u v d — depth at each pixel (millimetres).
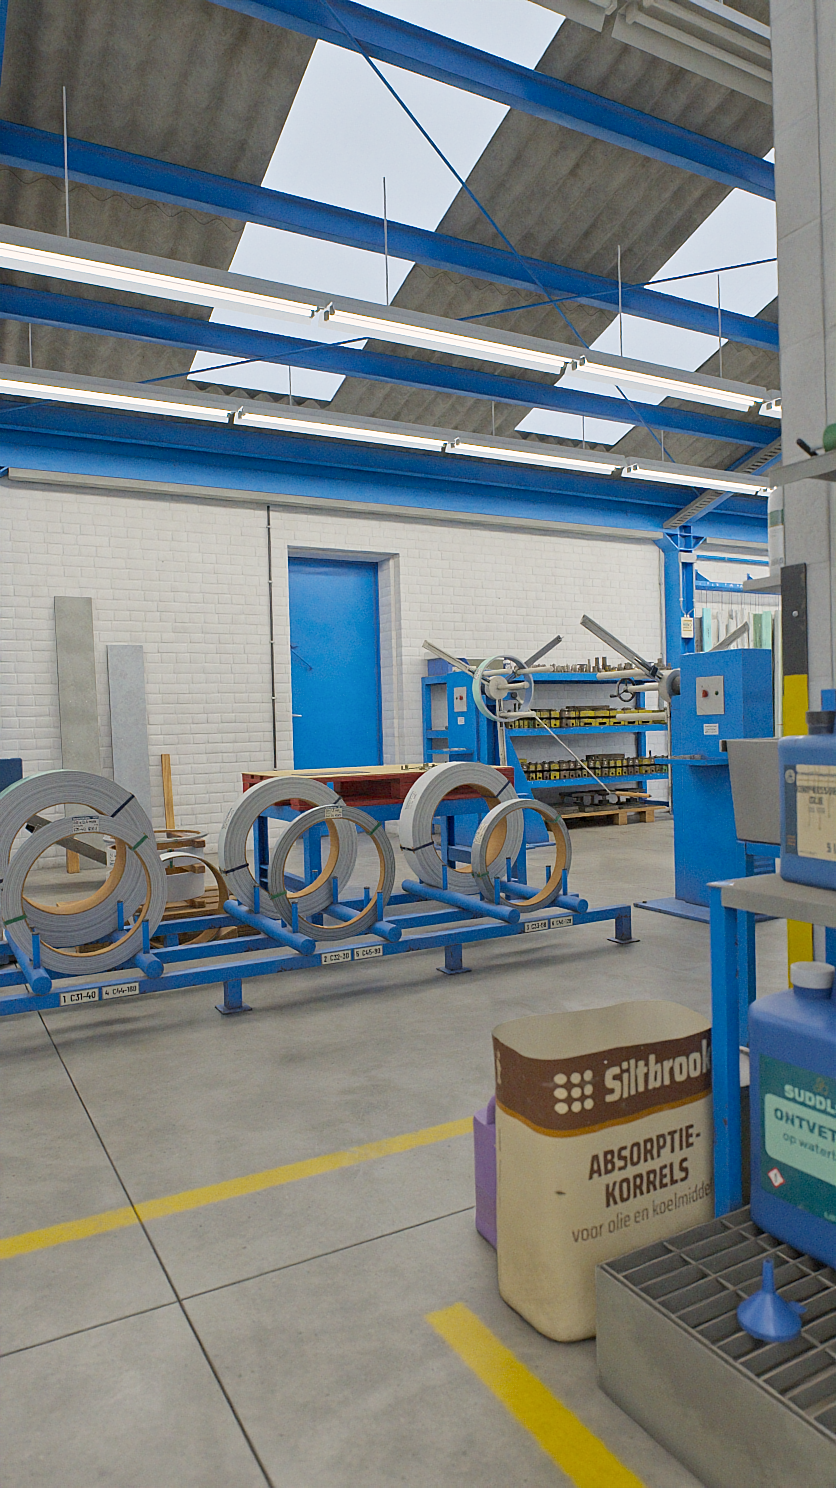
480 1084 2405
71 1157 2046
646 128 4764
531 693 6685
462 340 5037
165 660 6890
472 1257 1622
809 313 1628
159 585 6866
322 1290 1537
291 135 4660
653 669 4686
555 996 3158
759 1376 1298
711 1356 1102
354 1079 2462
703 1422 1116
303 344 5921
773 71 1674
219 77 4218
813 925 1664
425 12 4179
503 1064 1470
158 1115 2262
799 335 1648
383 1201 1823
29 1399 1296
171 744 6915
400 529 7828
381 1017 2982
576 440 7795
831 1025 1267
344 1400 1281
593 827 8102
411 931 4216
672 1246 1350
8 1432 1234
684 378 5640
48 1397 1299
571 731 7829
